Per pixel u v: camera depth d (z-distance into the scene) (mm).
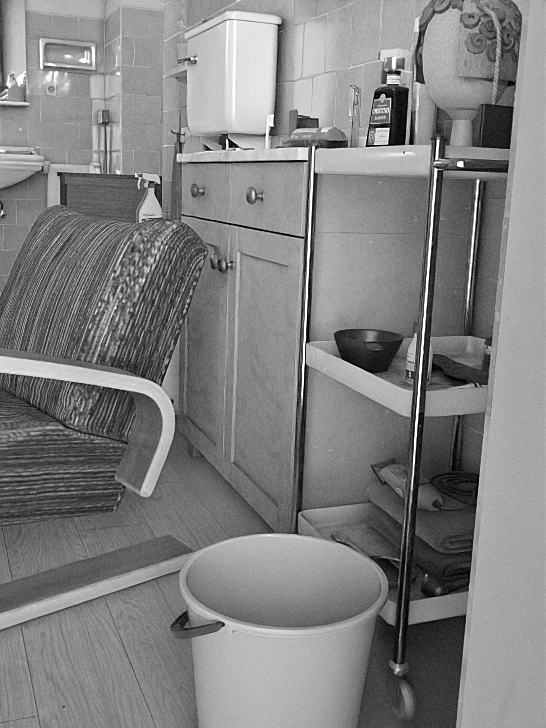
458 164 1039
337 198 1511
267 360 1704
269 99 2516
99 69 5044
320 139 1626
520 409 606
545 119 568
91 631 1427
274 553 1253
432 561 1368
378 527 1514
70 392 1563
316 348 1430
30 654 1352
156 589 1580
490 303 1617
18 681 1280
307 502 1621
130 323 1578
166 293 1616
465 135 1374
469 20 1276
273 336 1667
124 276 1578
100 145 5138
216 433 2018
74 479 1571
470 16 1278
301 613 1259
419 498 1395
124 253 1586
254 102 2502
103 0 4980
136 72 4678
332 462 1623
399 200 1559
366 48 2030
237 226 1818
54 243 1808
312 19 2310
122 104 4685
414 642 1431
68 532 1815
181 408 2305
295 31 2416
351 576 1208
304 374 1499
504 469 626
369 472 1659
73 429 1567
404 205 1565
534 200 582
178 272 1624
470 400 1191
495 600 643
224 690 1048
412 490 1163
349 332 1487
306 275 1462
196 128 2795
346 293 1558
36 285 1769
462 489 1480
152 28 4660
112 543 1770
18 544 1748
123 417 1607
